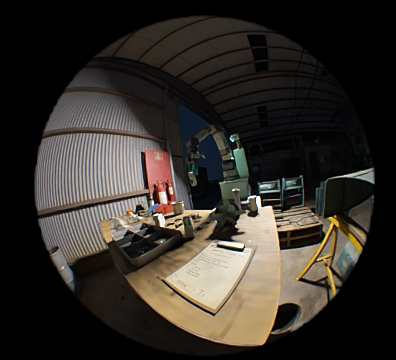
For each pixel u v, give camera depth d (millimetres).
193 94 4215
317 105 3101
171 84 2793
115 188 1406
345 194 247
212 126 800
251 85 4029
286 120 6497
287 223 1185
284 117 6141
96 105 830
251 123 7801
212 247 319
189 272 211
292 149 7910
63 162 483
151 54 1137
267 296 94
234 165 934
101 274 624
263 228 368
